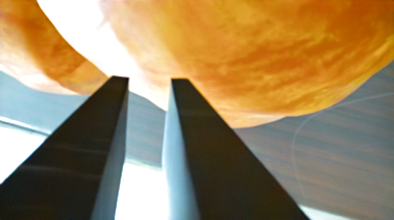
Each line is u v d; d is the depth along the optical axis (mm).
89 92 149
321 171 221
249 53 111
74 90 146
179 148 71
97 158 66
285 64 113
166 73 116
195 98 74
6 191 61
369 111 195
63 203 61
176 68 114
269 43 111
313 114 204
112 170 71
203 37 109
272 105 118
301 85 116
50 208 60
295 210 62
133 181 334
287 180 230
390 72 182
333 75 116
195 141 68
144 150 245
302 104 120
